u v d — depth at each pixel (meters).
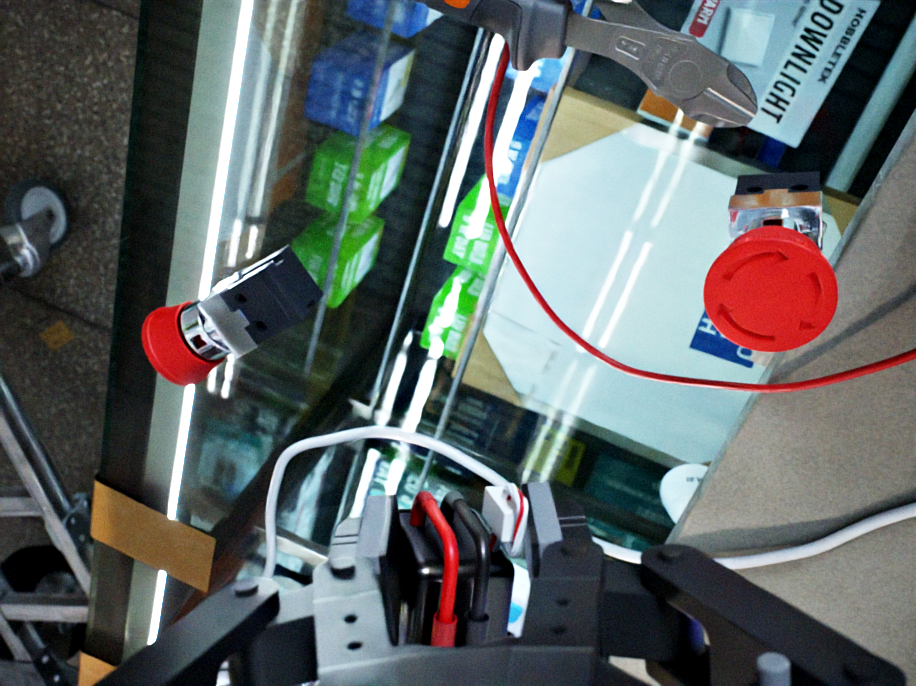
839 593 0.430
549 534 0.208
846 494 0.405
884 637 0.435
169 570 0.593
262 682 0.190
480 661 0.163
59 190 1.709
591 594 0.169
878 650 0.439
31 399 2.000
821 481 0.405
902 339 0.365
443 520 0.222
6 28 1.578
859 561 0.419
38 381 1.967
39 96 1.624
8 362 1.966
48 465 1.700
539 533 0.209
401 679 0.144
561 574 0.188
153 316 0.464
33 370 1.955
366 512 0.228
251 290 0.433
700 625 0.190
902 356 0.351
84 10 1.519
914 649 0.433
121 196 1.674
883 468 0.394
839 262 0.359
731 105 0.346
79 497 1.795
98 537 0.597
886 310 0.362
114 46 1.534
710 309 0.318
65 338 1.882
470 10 0.350
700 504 0.430
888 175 0.339
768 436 0.403
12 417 1.647
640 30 0.341
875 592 0.424
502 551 0.234
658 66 0.345
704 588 0.178
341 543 0.223
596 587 0.171
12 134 1.680
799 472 0.407
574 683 0.139
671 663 0.190
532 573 0.211
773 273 0.305
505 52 0.372
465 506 0.231
